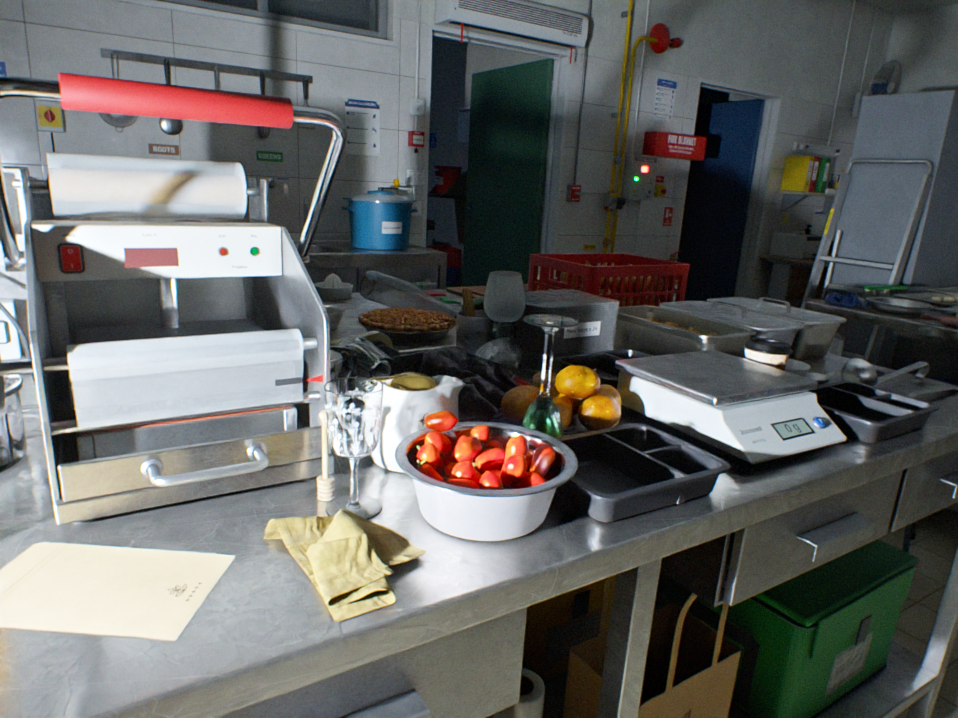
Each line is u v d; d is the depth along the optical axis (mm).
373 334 1308
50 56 2900
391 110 3797
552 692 1389
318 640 542
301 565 640
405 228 3516
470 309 1424
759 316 1588
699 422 995
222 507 746
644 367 1097
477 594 620
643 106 4790
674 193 5193
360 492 801
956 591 1448
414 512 760
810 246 5689
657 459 878
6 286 954
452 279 6090
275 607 580
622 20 4490
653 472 843
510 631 676
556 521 758
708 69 5037
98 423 684
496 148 5068
